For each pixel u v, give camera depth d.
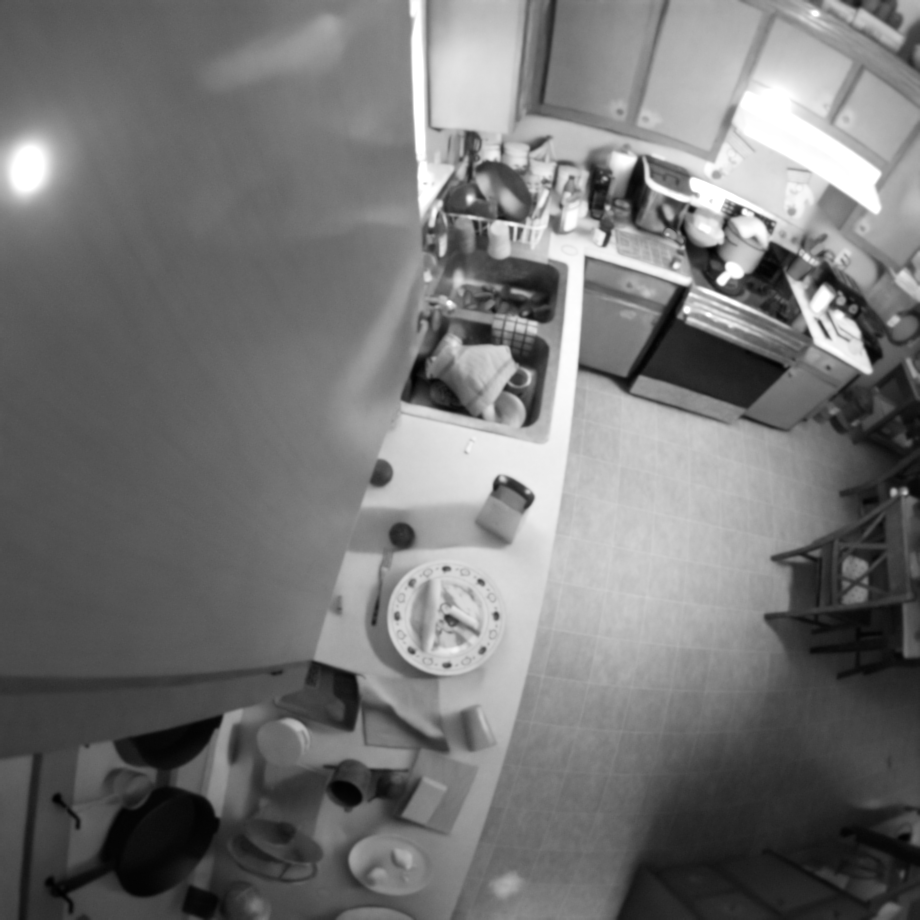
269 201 0.151
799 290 1.494
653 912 0.802
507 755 1.428
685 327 1.598
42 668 0.071
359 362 0.335
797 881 0.628
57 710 0.085
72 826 0.216
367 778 0.657
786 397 1.779
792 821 1.064
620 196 1.579
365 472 0.428
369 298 0.316
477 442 1.051
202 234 0.120
